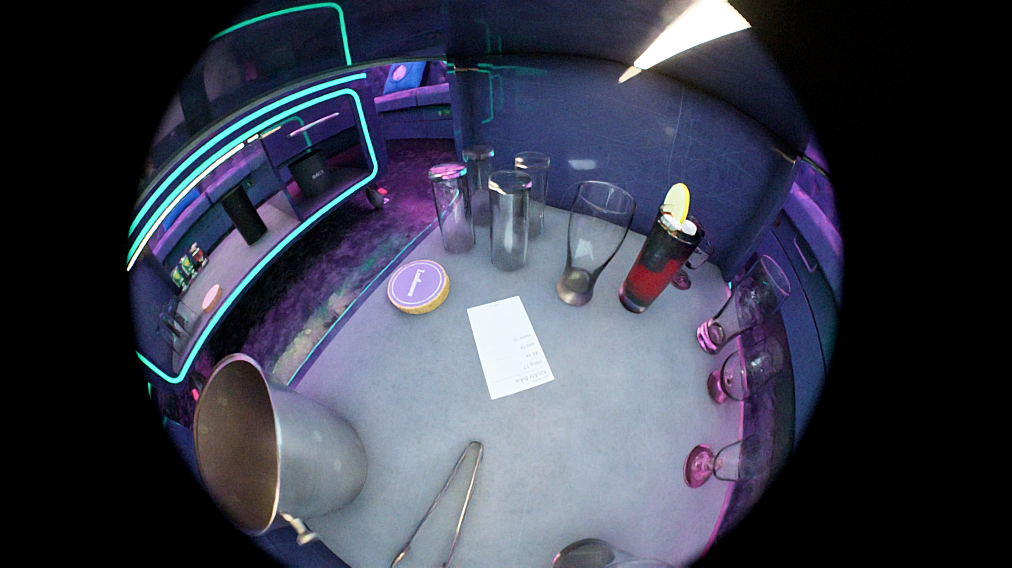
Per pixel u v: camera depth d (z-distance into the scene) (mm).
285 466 68
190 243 553
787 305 239
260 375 132
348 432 176
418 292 314
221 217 748
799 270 201
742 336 352
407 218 775
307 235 776
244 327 463
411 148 1391
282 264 662
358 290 557
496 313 307
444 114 1049
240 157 981
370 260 636
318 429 128
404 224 750
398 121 1204
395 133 1288
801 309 174
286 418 97
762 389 229
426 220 756
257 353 407
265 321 484
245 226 447
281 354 416
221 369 101
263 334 452
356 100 520
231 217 398
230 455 70
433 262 354
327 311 511
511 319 299
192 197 611
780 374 206
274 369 384
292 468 73
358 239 715
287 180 1146
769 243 360
